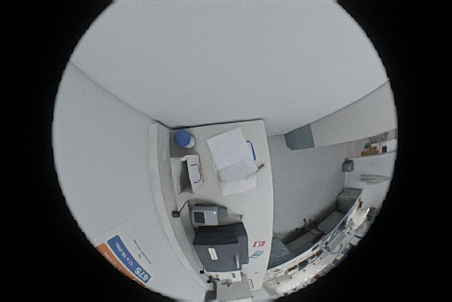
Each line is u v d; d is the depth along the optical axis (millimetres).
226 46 146
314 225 1046
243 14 79
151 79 186
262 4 55
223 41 134
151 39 90
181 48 133
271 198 501
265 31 108
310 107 474
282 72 219
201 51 151
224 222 463
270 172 538
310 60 154
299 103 421
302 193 1297
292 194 1300
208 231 388
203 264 226
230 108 434
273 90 312
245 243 318
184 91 270
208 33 114
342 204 906
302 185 1332
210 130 584
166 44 114
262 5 57
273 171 1393
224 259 247
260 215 475
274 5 51
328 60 127
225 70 214
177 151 551
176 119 467
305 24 66
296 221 1156
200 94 301
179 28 91
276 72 222
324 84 238
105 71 86
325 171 1379
